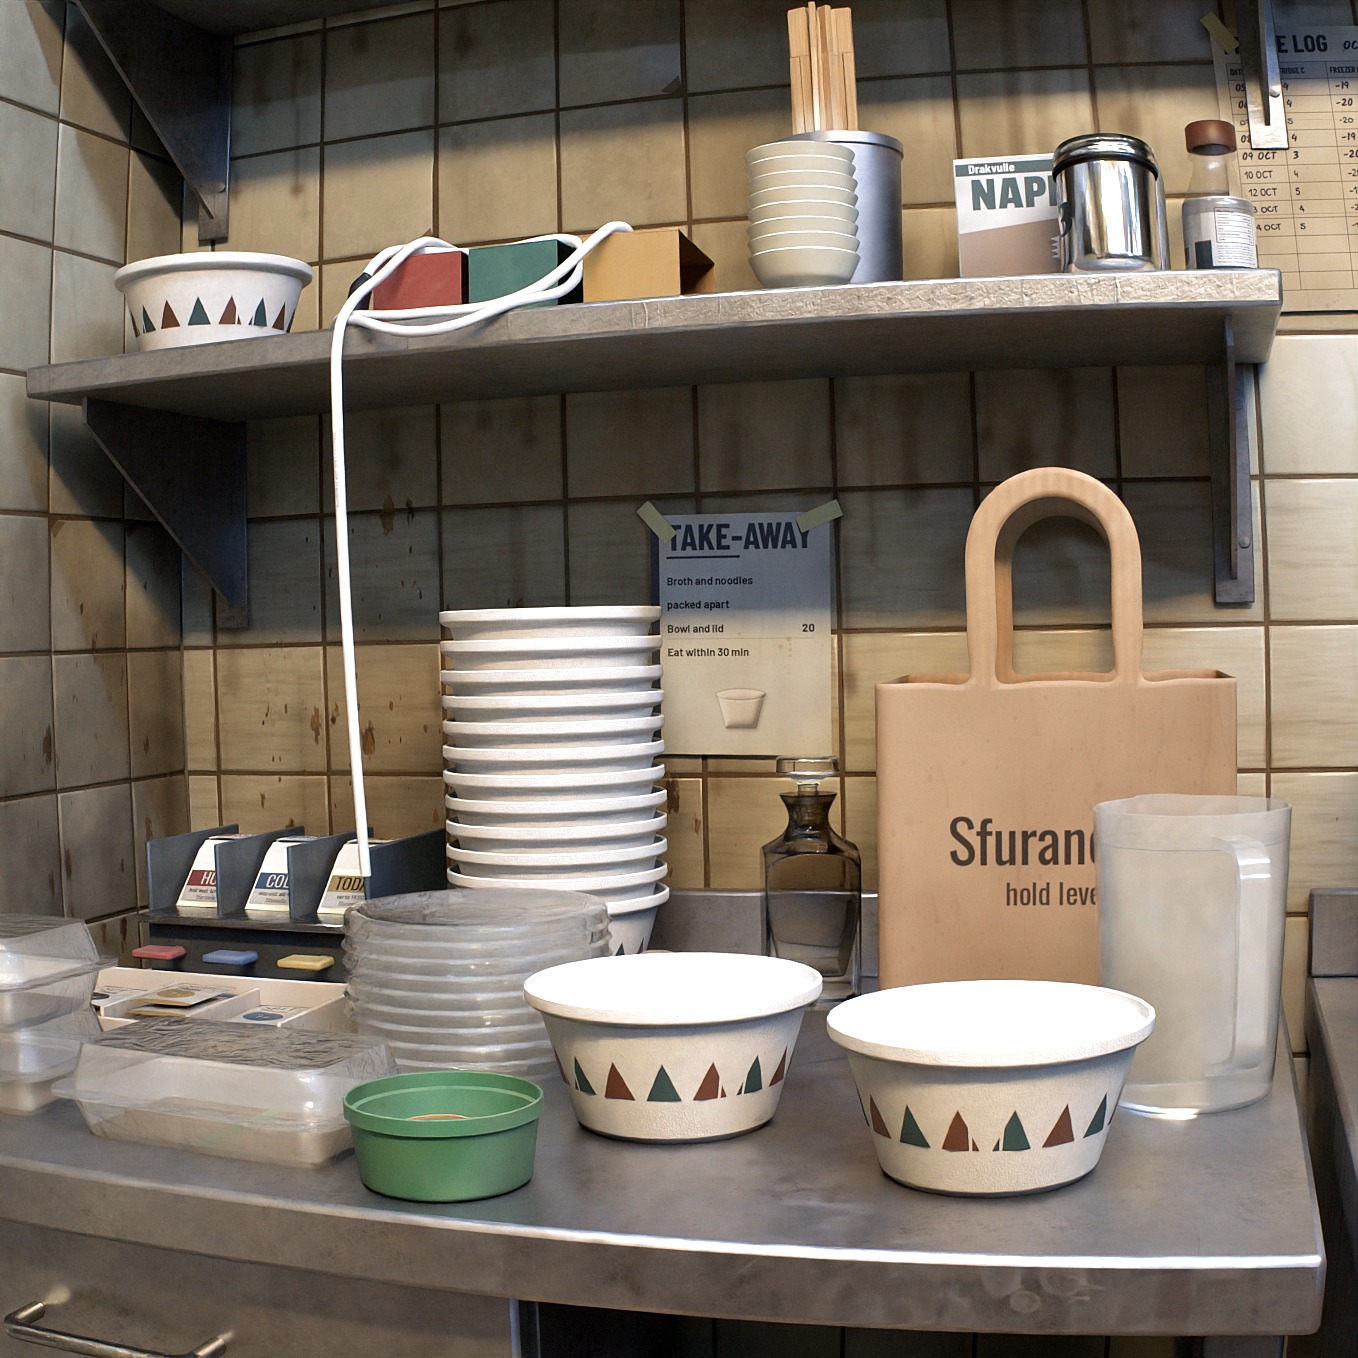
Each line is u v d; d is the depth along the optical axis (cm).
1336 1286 83.2
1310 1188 70.8
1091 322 100.9
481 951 102.2
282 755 139.8
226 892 122.9
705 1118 83.8
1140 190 99.5
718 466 128.3
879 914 102.8
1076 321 100.7
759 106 126.1
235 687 140.9
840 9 113.5
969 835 101.1
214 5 130.6
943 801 101.4
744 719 127.9
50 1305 83.4
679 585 129.0
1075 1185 74.5
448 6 133.5
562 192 131.1
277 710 139.8
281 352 111.8
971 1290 66.5
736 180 126.9
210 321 120.3
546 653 113.3
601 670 113.9
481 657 115.2
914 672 124.6
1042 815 100.0
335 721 138.3
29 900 121.6
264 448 139.3
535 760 113.3
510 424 132.9
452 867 121.3
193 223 140.8
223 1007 104.9
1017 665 122.4
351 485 137.1
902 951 102.2
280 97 138.0
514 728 113.5
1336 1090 87.0
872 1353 127.1
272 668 139.8
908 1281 67.3
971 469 122.8
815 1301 68.5
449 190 133.8
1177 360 115.4
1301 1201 69.2
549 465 132.1
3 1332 84.5
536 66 131.2
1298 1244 64.0
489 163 132.7
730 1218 72.8
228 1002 105.5
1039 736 99.8
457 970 96.8
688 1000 94.7
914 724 101.6
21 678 121.4
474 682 114.8
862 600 125.5
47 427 124.3
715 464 128.3
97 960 95.8
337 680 138.1
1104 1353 121.9
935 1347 125.7
